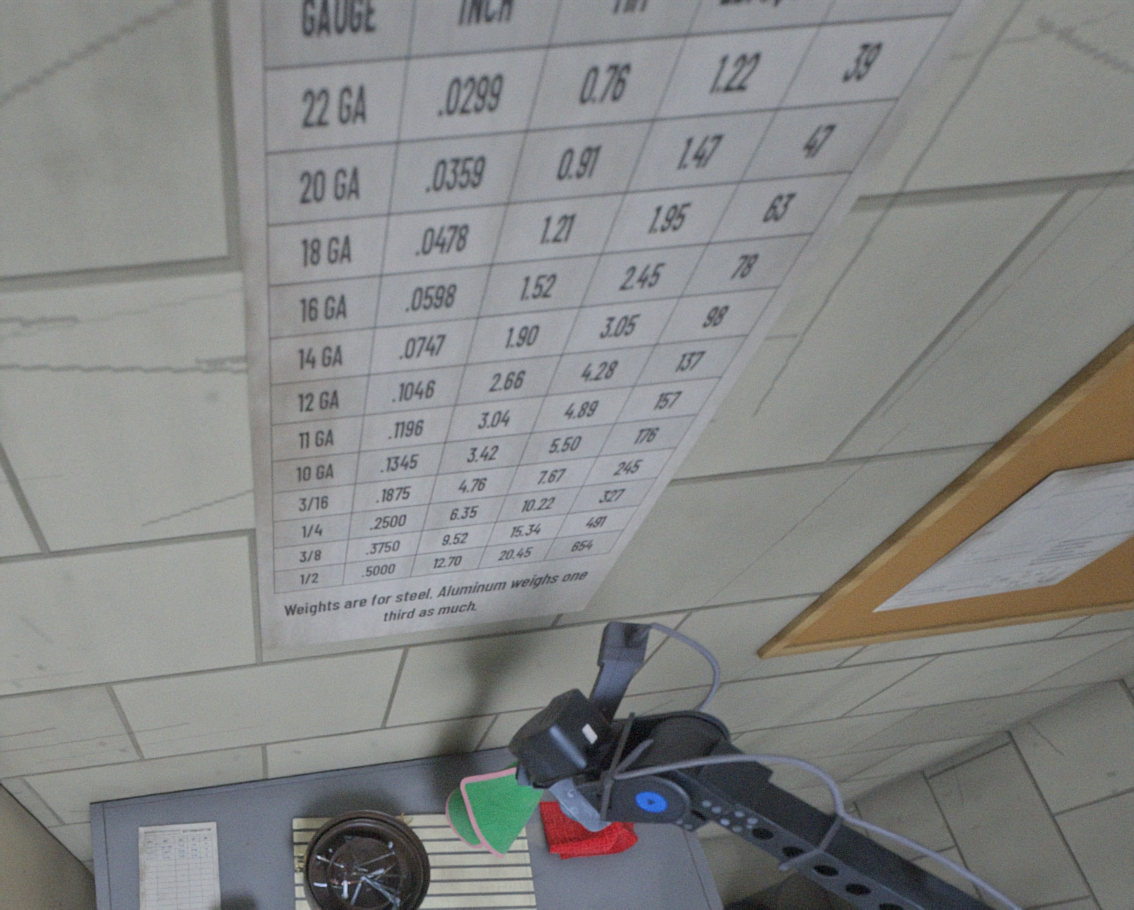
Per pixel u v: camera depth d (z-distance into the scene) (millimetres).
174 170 345
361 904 1023
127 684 780
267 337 429
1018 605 902
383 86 325
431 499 578
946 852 1617
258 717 900
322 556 624
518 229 392
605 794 491
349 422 496
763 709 1133
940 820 1620
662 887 1041
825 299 462
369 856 1046
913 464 628
